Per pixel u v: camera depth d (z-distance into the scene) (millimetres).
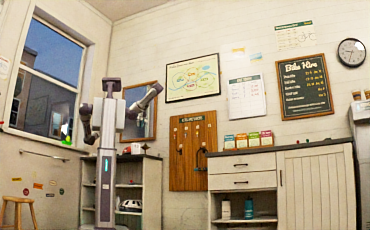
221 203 2453
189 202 2779
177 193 2865
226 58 3026
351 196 1720
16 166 2365
